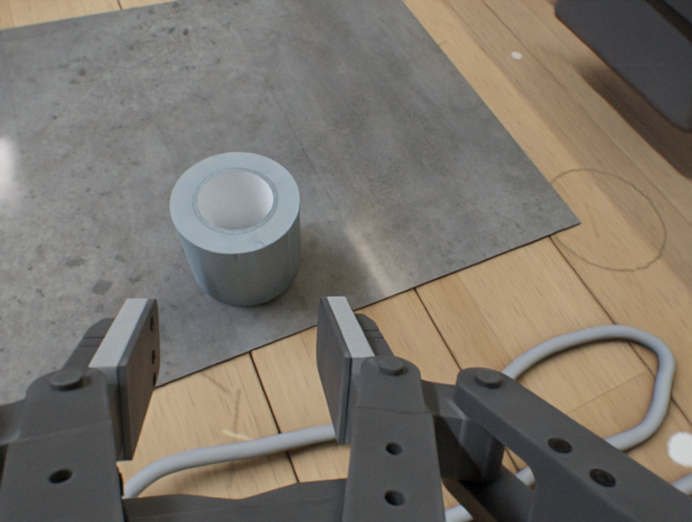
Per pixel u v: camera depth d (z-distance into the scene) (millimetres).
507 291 263
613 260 280
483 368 102
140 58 325
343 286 253
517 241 278
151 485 200
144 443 208
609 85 361
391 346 240
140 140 290
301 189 282
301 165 292
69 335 227
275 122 307
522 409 88
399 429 72
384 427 72
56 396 82
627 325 259
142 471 187
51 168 273
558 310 260
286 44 347
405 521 56
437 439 95
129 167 279
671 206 305
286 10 367
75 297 236
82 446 64
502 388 95
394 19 374
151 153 285
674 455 226
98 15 344
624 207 301
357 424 73
